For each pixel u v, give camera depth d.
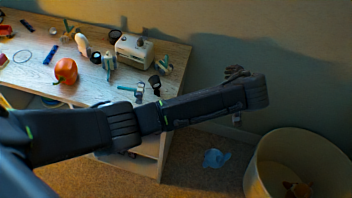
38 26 1.016
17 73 0.865
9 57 0.911
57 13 1.052
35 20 1.040
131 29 0.993
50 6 1.033
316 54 0.825
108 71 0.838
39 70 0.873
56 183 1.246
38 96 1.159
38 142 0.269
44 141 0.277
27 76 0.856
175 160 1.314
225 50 0.930
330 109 1.001
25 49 0.936
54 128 0.296
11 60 0.902
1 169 0.108
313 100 0.991
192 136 1.397
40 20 1.039
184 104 0.468
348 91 0.903
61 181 1.252
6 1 1.092
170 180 1.252
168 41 0.959
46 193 0.104
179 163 1.305
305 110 1.049
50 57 0.906
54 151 0.285
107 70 0.871
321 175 1.127
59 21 1.035
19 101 1.068
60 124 0.306
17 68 0.879
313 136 1.080
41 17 1.051
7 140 0.221
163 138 0.820
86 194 1.214
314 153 1.126
